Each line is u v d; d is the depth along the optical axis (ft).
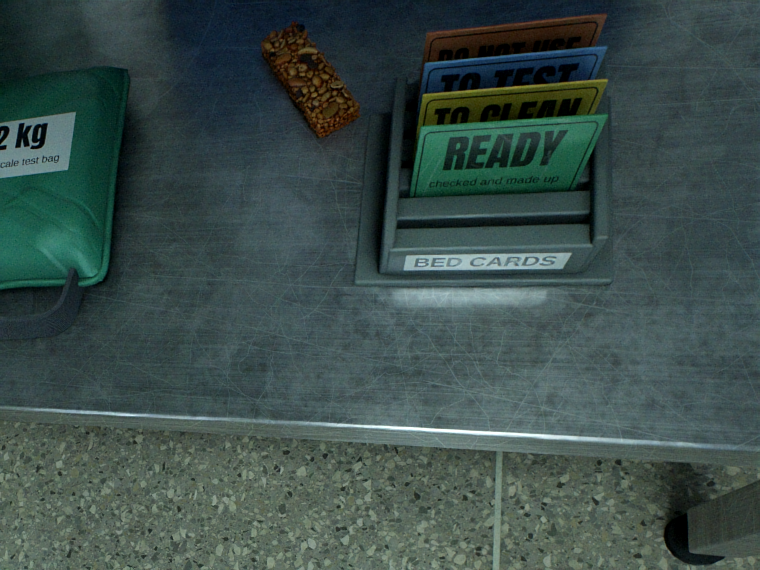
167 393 1.424
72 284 1.461
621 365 1.201
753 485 1.512
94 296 1.541
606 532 1.920
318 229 1.436
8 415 1.572
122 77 1.610
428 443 1.320
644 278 1.231
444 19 1.495
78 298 1.501
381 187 1.401
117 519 2.328
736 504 1.570
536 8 1.442
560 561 1.931
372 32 1.536
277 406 1.351
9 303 1.599
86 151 1.489
